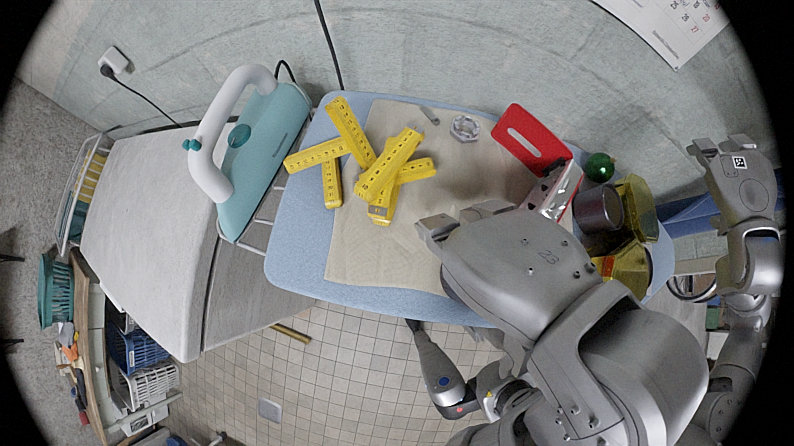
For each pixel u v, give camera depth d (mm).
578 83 214
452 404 341
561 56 188
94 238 303
